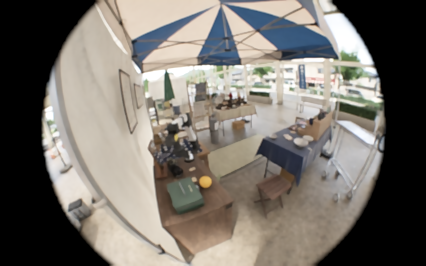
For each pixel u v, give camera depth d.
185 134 1.736
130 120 0.770
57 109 0.113
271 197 0.948
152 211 0.753
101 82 0.455
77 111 0.219
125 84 0.725
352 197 0.708
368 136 0.621
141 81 2.438
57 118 0.116
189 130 1.119
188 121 1.042
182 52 2.618
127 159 0.717
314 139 1.209
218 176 1.896
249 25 1.816
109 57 0.515
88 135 0.273
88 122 0.283
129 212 0.380
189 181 0.688
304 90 4.809
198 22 1.796
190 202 0.535
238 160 2.258
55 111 0.110
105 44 0.401
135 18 0.730
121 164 0.569
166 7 0.819
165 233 0.746
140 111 1.755
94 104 0.378
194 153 1.235
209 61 3.224
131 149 0.859
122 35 0.699
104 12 0.281
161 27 1.278
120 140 0.615
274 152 1.338
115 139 0.571
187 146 1.411
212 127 2.865
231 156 2.413
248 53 3.100
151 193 1.033
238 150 2.598
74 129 0.197
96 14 0.215
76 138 0.202
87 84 0.310
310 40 1.407
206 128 3.227
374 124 1.762
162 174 0.837
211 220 0.590
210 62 3.223
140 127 1.520
